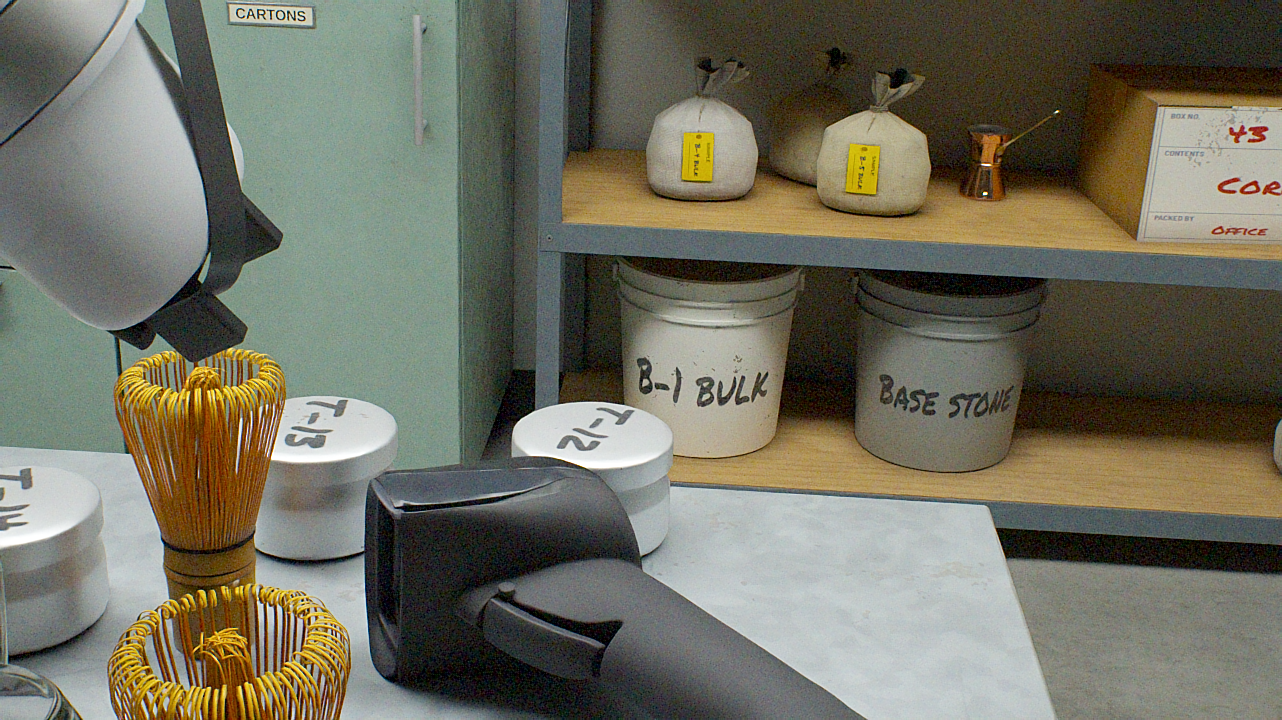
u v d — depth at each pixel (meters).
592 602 0.502
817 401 2.699
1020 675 0.552
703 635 0.486
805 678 0.475
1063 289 2.718
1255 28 2.539
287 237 2.172
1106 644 2.218
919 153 2.298
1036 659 0.563
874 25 2.574
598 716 0.519
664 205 2.346
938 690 0.541
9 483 0.560
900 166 2.290
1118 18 2.546
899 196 2.305
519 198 2.718
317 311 2.210
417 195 2.139
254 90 2.099
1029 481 2.431
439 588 0.517
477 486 0.520
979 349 2.357
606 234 2.247
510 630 0.502
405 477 0.522
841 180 2.309
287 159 2.131
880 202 2.309
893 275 2.585
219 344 0.405
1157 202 2.240
